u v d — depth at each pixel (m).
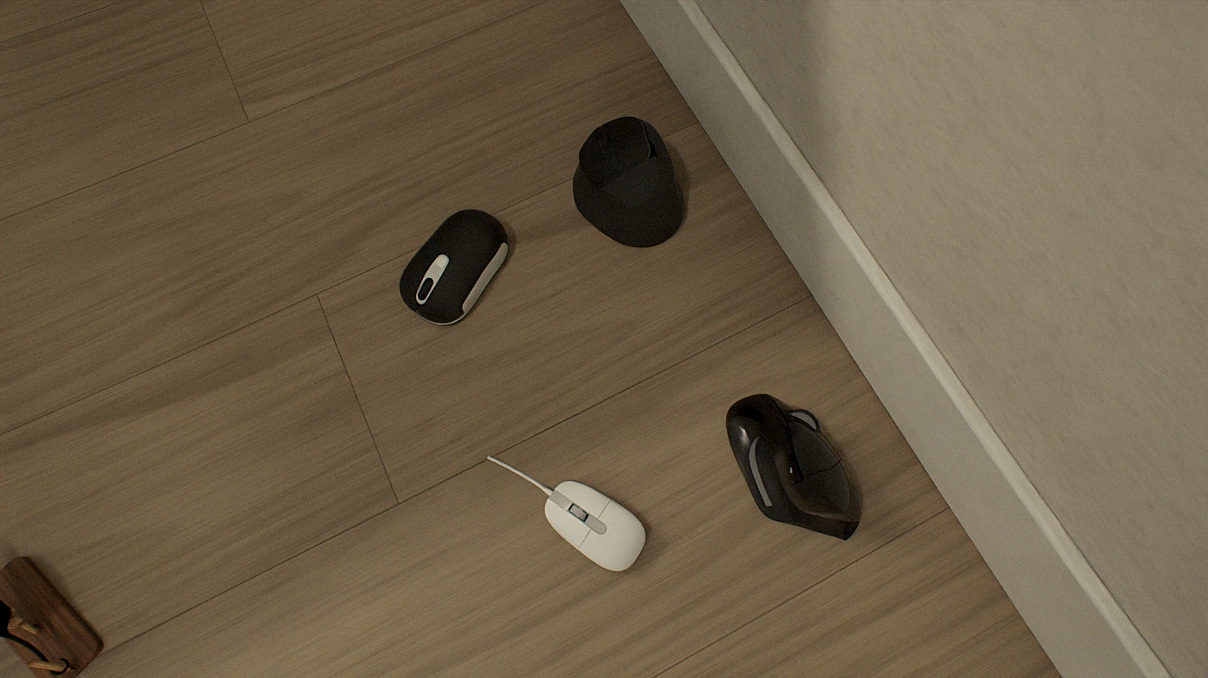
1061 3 0.246
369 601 0.453
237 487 0.479
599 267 0.530
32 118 0.581
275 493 0.477
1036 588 0.411
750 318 0.514
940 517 0.466
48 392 0.503
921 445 0.463
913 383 0.436
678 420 0.490
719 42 0.488
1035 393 0.351
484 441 0.487
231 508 0.474
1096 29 0.239
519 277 0.528
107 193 0.557
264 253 0.538
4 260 0.539
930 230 0.371
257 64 0.597
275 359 0.509
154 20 0.614
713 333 0.511
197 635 0.448
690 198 0.548
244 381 0.504
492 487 0.476
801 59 0.411
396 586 0.456
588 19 0.609
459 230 0.502
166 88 0.590
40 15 0.617
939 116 0.326
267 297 0.525
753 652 0.440
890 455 0.480
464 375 0.503
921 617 0.445
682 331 0.512
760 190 0.519
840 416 0.489
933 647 0.439
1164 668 0.355
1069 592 0.382
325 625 0.449
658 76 0.587
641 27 0.592
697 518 0.468
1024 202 0.302
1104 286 0.283
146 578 0.460
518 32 0.605
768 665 0.437
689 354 0.506
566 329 0.514
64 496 0.479
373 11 0.615
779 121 0.467
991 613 0.446
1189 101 0.222
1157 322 0.268
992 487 0.405
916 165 0.357
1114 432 0.314
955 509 0.459
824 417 0.489
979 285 0.354
